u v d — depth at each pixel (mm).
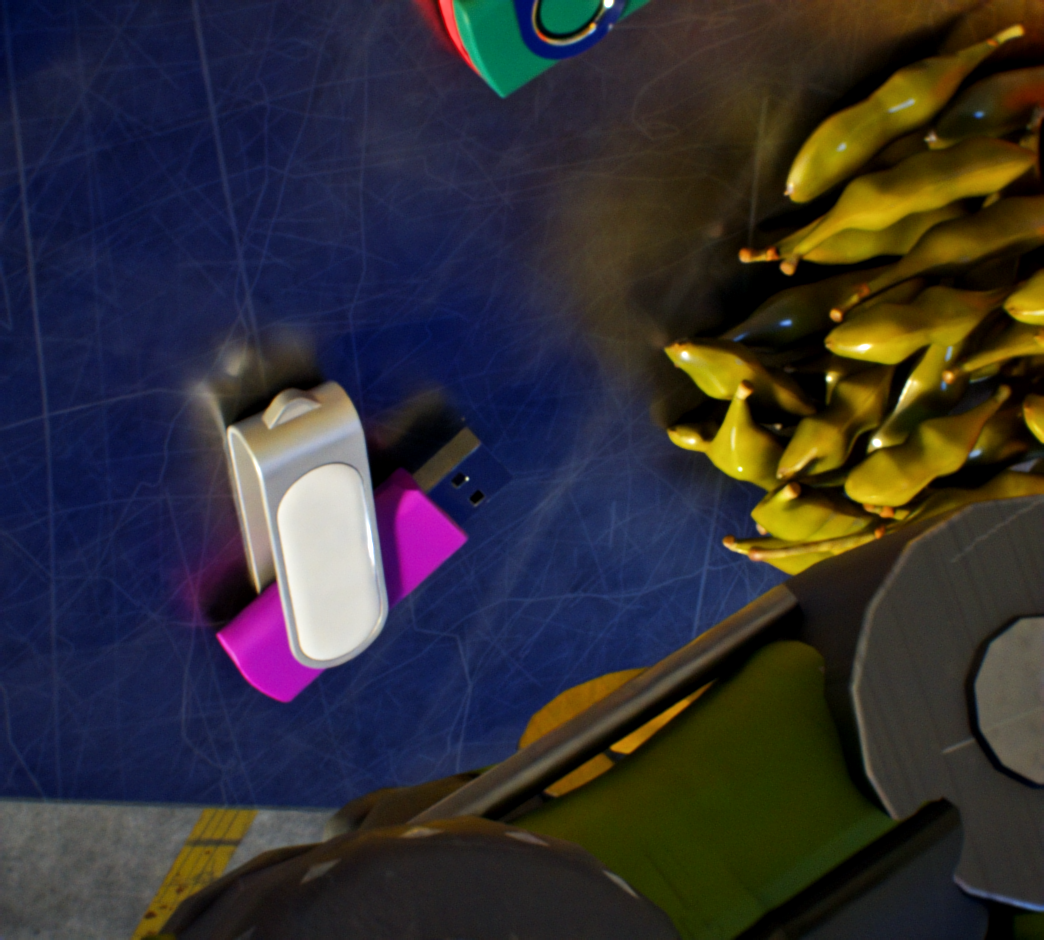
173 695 396
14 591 363
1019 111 407
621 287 393
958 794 109
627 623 448
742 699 113
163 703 396
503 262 376
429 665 425
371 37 336
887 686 109
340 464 367
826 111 393
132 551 371
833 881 107
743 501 444
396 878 99
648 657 458
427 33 341
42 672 377
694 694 150
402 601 411
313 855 101
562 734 113
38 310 334
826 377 411
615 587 440
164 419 359
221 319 353
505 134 360
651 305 400
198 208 338
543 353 393
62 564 365
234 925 99
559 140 367
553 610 434
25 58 308
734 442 402
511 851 101
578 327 394
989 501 112
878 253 412
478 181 363
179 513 372
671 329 406
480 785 112
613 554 434
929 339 386
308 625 385
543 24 338
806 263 414
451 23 337
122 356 347
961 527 111
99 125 321
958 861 109
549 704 151
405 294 369
